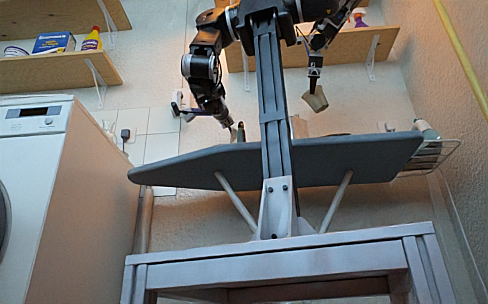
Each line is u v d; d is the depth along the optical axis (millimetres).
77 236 885
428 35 1308
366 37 1476
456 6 1118
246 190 1319
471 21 1047
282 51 1531
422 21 1347
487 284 1056
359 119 1470
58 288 791
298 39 1280
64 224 831
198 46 866
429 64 1316
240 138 1107
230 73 1647
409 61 1484
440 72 1241
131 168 1170
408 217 1257
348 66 1612
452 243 1202
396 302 709
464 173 1136
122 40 1810
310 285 775
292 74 1615
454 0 1126
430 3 1278
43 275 741
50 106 901
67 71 1566
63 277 813
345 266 434
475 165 1075
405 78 1535
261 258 471
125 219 1196
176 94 1532
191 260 511
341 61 1603
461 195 1162
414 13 1408
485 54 993
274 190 687
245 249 482
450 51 1169
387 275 737
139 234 1265
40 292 728
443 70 1221
